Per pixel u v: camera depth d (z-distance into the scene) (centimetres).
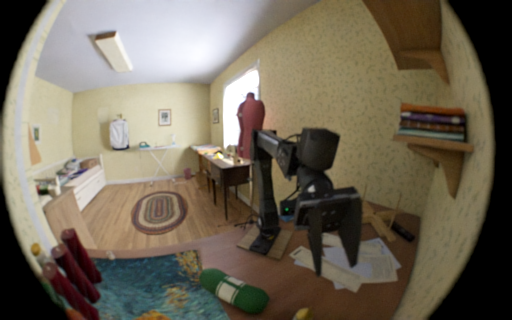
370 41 63.4
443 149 15.1
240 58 225.4
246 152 147.7
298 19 113.0
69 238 15.3
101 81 206.2
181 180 348.2
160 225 164.4
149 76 262.2
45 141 98.3
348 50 81.0
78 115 209.8
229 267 42.3
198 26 132.9
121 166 289.6
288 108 147.0
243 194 252.9
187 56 207.9
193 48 184.8
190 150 377.3
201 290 31.1
